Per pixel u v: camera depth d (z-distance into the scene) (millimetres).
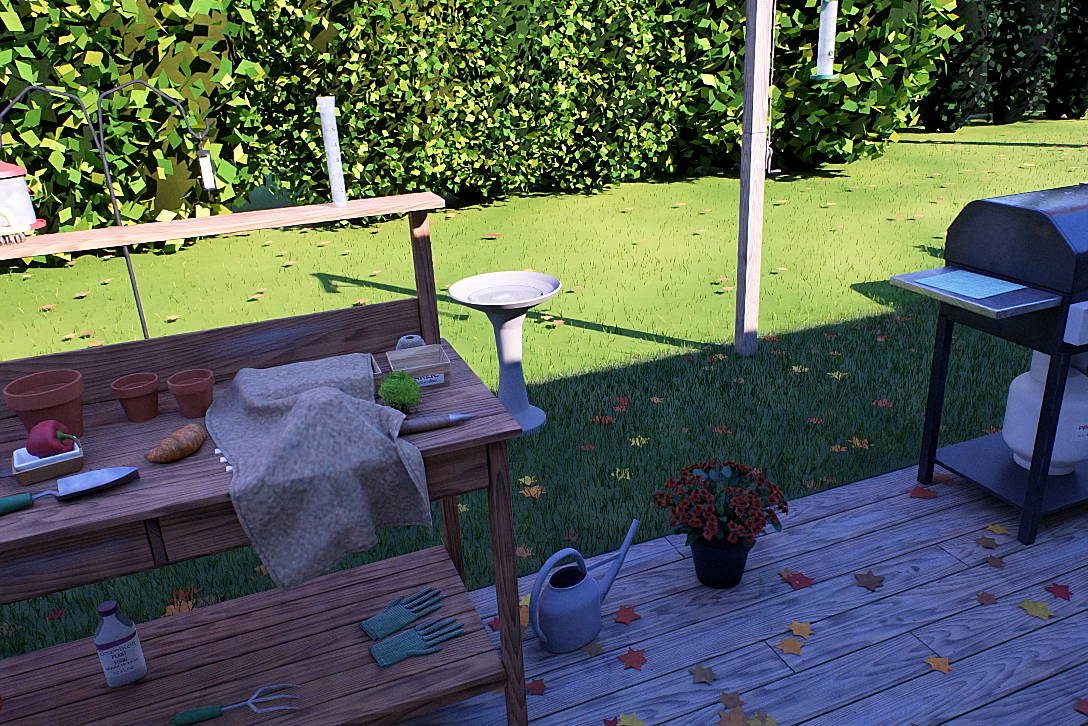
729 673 2284
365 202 2063
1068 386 2844
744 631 2441
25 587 1507
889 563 2714
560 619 2345
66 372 1839
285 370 1975
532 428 3697
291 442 1625
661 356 4539
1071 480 2918
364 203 2050
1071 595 2522
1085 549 2735
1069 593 2523
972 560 2708
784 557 2773
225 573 2763
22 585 1504
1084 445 2863
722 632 2441
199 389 1859
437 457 1743
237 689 1986
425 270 2179
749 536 2408
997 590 2561
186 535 1590
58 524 1485
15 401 1712
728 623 2477
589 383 4174
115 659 1984
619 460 3458
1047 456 2651
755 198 4170
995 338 4566
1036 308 2447
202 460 1694
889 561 2724
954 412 3655
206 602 2655
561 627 2355
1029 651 2309
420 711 1957
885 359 4357
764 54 3927
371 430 1670
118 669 1995
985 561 2701
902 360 4333
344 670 2033
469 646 2089
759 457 3425
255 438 1765
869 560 2735
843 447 3461
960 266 2817
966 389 3942
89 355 1962
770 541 2864
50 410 1739
